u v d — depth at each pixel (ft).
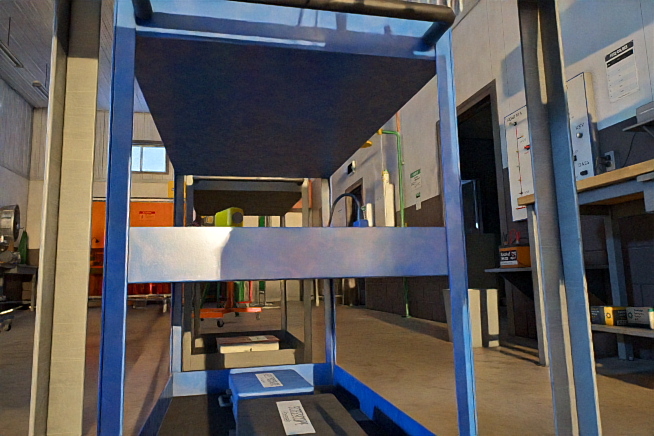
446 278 15.532
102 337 1.937
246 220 38.220
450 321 10.989
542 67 1.721
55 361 1.240
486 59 13.302
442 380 7.023
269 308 26.582
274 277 2.139
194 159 4.355
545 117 1.692
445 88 2.462
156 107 3.048
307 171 4.950
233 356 5.919
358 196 28.046
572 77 10.033
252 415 2.999
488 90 13.187
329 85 2.771
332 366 5.031
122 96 2.093
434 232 2.345
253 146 3.983
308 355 6.112
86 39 1.376
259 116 3.262
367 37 2.419
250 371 4.840
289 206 7.673
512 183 11.761
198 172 4.872
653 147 8.141
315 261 2.191
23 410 5.914
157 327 16.715
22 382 7.655
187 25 2.218
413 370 7.833
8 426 5.248
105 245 1.989
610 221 8.583
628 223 8.620
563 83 1.628
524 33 1.725
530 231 8.284
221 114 3.205
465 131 23.615
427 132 17.088
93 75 1.366
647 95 8.262
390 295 20.683
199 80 2.657
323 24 2.374
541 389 6.323
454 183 2.394
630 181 6.303
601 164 9.246
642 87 8.361
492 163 24.838
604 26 9.201
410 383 6.877
